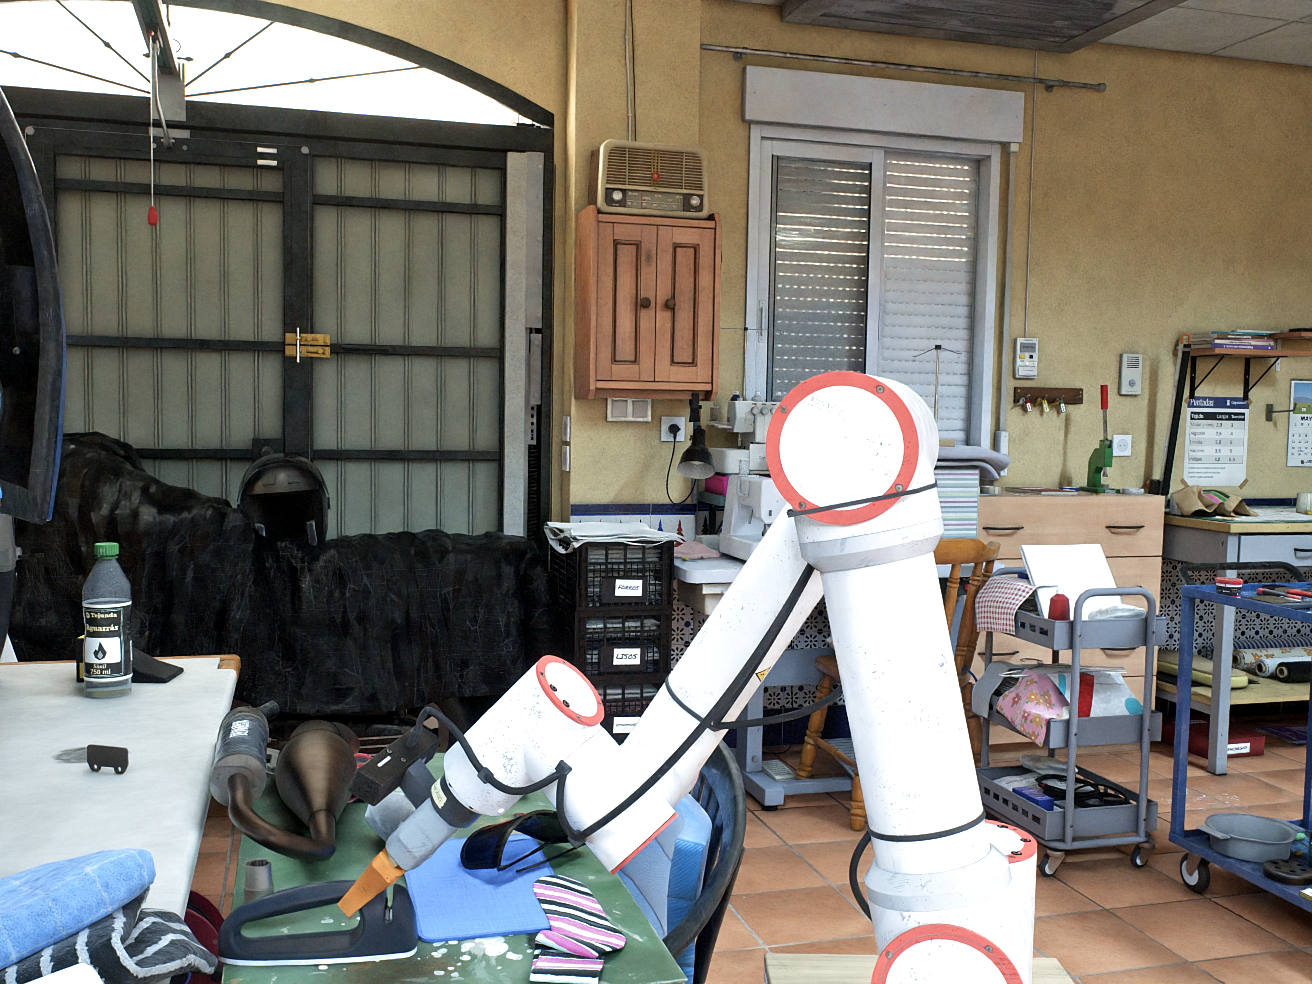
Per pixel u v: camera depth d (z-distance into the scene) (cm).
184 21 386.5
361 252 409.9
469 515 425.5
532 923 128.2
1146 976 274.1
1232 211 495.0
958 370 475.9
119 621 197.9
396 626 352.9
